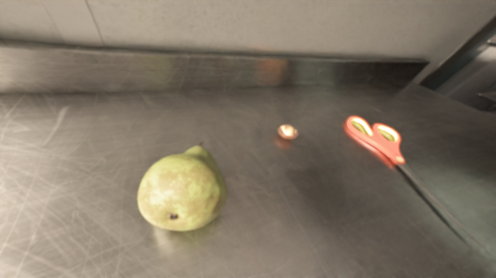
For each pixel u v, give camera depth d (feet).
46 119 0.681
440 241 0.592
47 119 0.682
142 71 0.843
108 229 0.459
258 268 0.450
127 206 0.503
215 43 0.928
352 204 0.630
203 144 0.717
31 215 0.461
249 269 0.445
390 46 1.407
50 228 0.446
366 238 0.552
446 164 0.889
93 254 0.422
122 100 0.832
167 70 0.879
